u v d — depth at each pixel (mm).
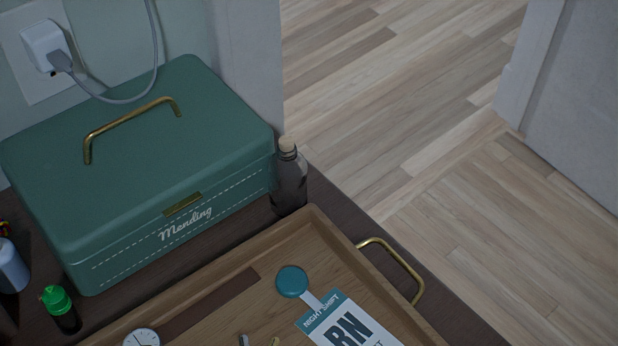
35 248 664
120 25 719
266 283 634
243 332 602
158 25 754
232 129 651
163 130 649
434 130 1941
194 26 791
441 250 1680
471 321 616
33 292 633
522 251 1679
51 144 637
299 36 2206
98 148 634
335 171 1841
